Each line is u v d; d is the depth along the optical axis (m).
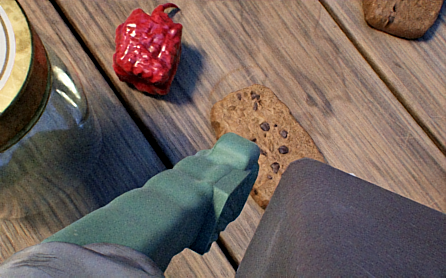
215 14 0.262
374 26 0.271
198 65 0.252
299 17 0.269
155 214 0.098
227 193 0.122
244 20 0.264
